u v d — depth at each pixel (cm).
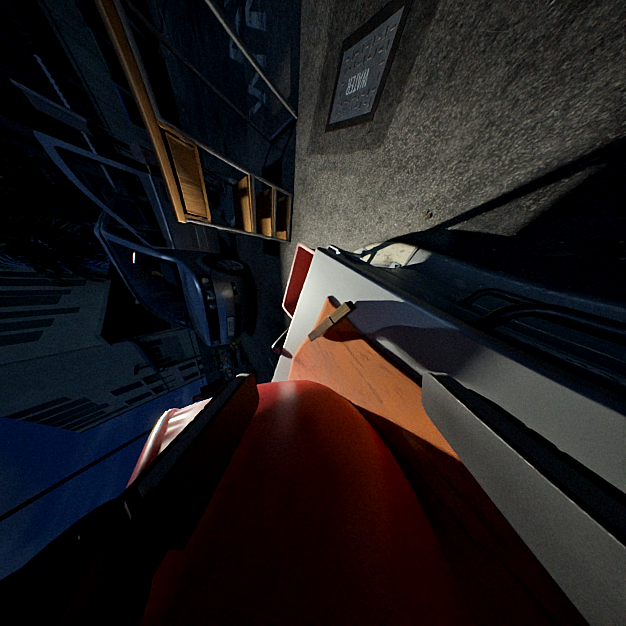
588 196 50.1
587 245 51.1
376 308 12.1
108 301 814.0
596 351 22.5
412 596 6.2
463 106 62.8
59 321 761.7
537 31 53.9
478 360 8.4
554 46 52.4
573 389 6.8
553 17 52.6
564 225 52.5
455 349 8.9
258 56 145.4
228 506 5.6
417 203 75.6
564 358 14.3
